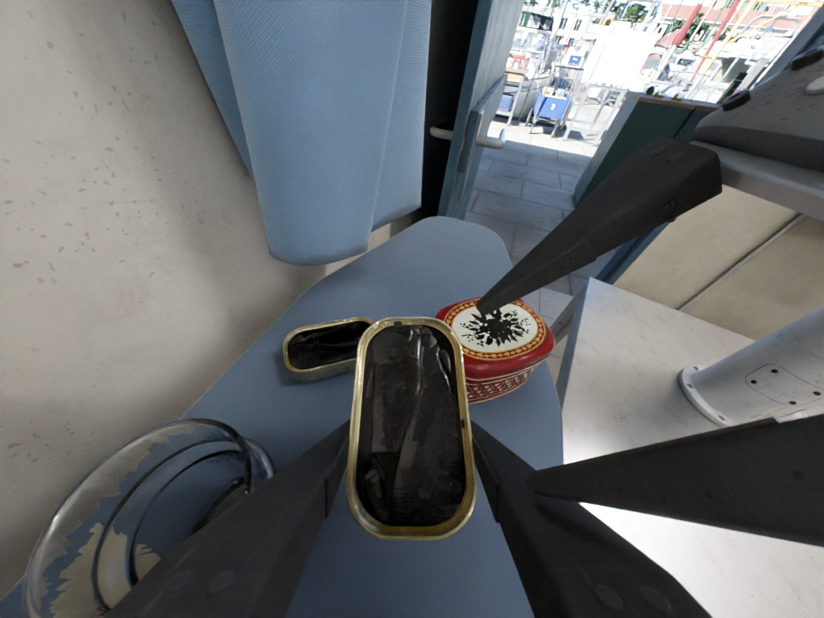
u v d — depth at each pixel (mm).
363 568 192
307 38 150
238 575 57
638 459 65
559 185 3250
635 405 429
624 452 68
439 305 382
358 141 205
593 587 55
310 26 149
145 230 197
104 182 168
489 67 572
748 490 51
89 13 143
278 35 141
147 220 196
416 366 146
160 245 209
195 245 235
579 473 72
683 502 56
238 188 256
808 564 310
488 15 394
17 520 183
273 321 372
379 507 115
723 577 295
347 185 217
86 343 186
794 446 50
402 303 378
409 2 190
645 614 51
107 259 182
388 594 184
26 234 147
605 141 2572
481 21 400
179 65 185
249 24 135
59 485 199
